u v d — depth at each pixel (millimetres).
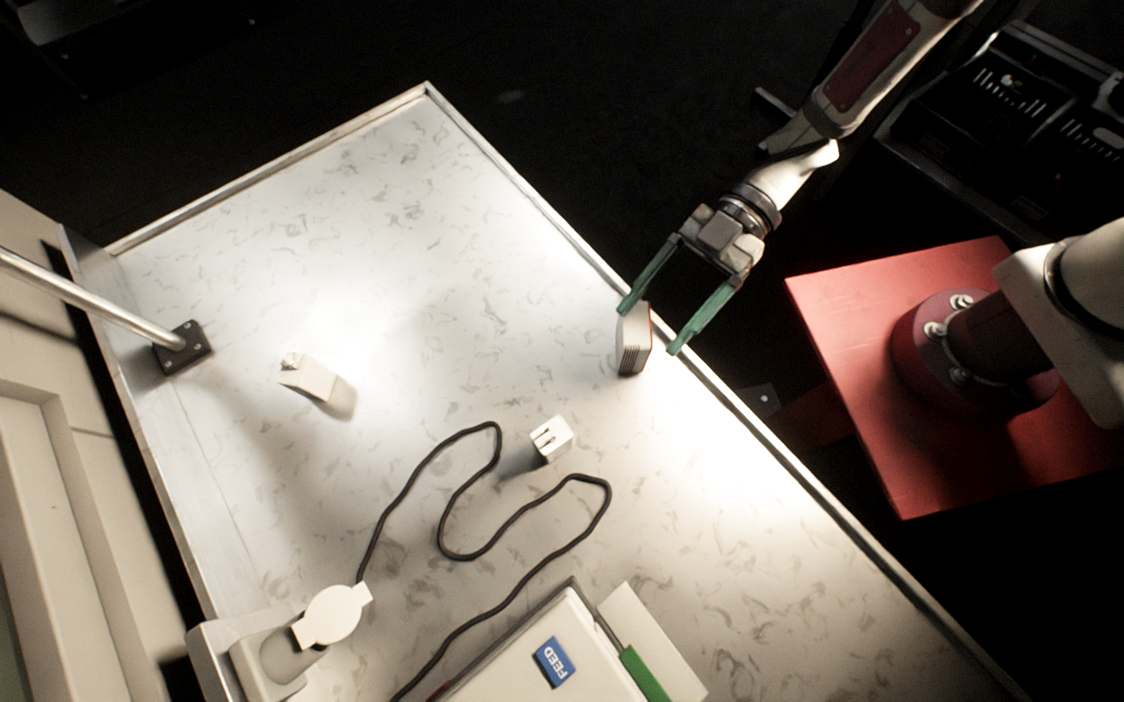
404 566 514
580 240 667
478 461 557
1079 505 1346
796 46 2172
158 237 706
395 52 2239
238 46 2292
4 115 2142
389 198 724
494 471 552
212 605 432
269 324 641
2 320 497
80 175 1978
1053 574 1278
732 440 559
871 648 471
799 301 628
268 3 2426
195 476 528
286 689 396
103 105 2150
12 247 582
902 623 479
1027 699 441
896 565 489
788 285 639
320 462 562
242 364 618
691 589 497
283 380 532
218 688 364
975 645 459
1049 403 562
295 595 505
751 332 1595
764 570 502
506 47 2230
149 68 2245
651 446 559
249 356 622
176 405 585
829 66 1693
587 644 360
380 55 2234
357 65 2209
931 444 547
